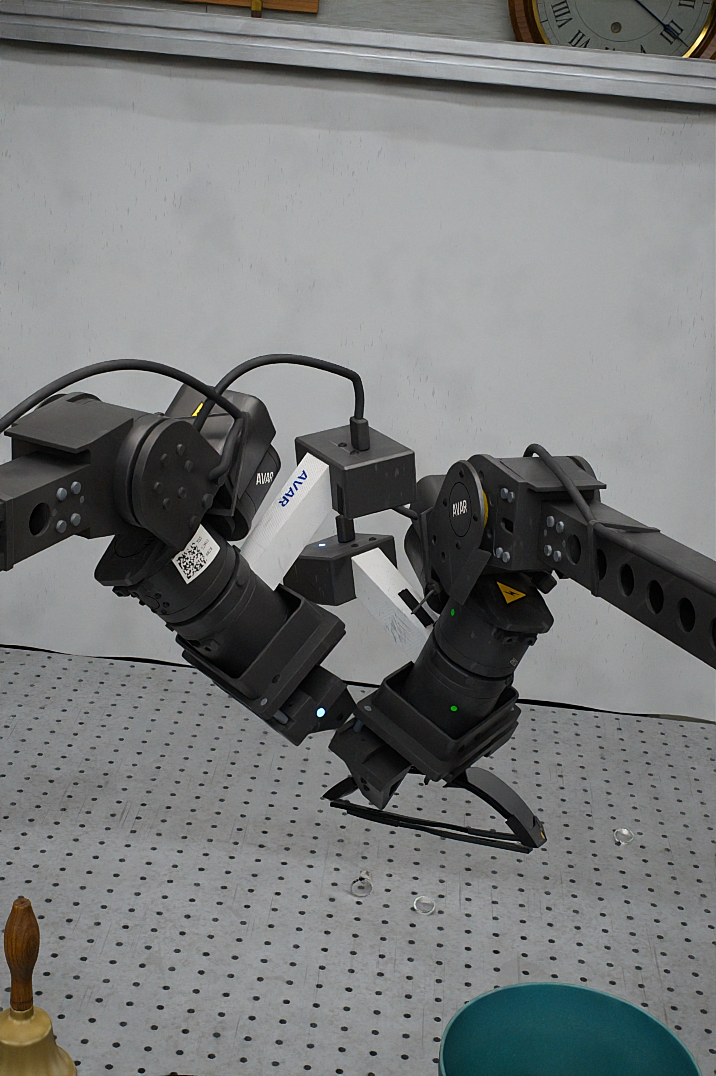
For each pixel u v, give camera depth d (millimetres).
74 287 1663
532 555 820
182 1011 1230
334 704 863
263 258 1638
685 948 1369
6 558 667
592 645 1777
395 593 958
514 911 1400
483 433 1691
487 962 1325
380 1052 1204
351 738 933
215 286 1656
